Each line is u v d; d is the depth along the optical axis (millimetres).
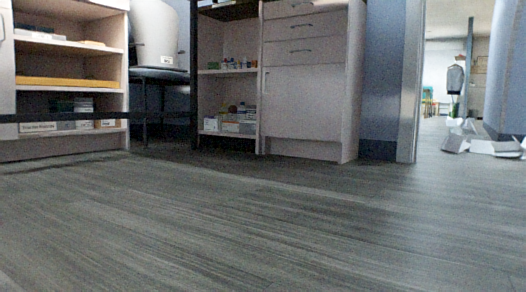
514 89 2387
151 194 969
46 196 917
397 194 1032
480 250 621
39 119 1217
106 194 958
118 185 1063
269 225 742
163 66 2029
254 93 2062
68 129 1632
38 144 1515
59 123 1591
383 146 1672
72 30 1957
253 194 991
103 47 1692
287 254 602
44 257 557
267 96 1704
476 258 587
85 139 1711
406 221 788
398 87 1608
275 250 617
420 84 1593
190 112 1843
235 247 626
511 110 2409
